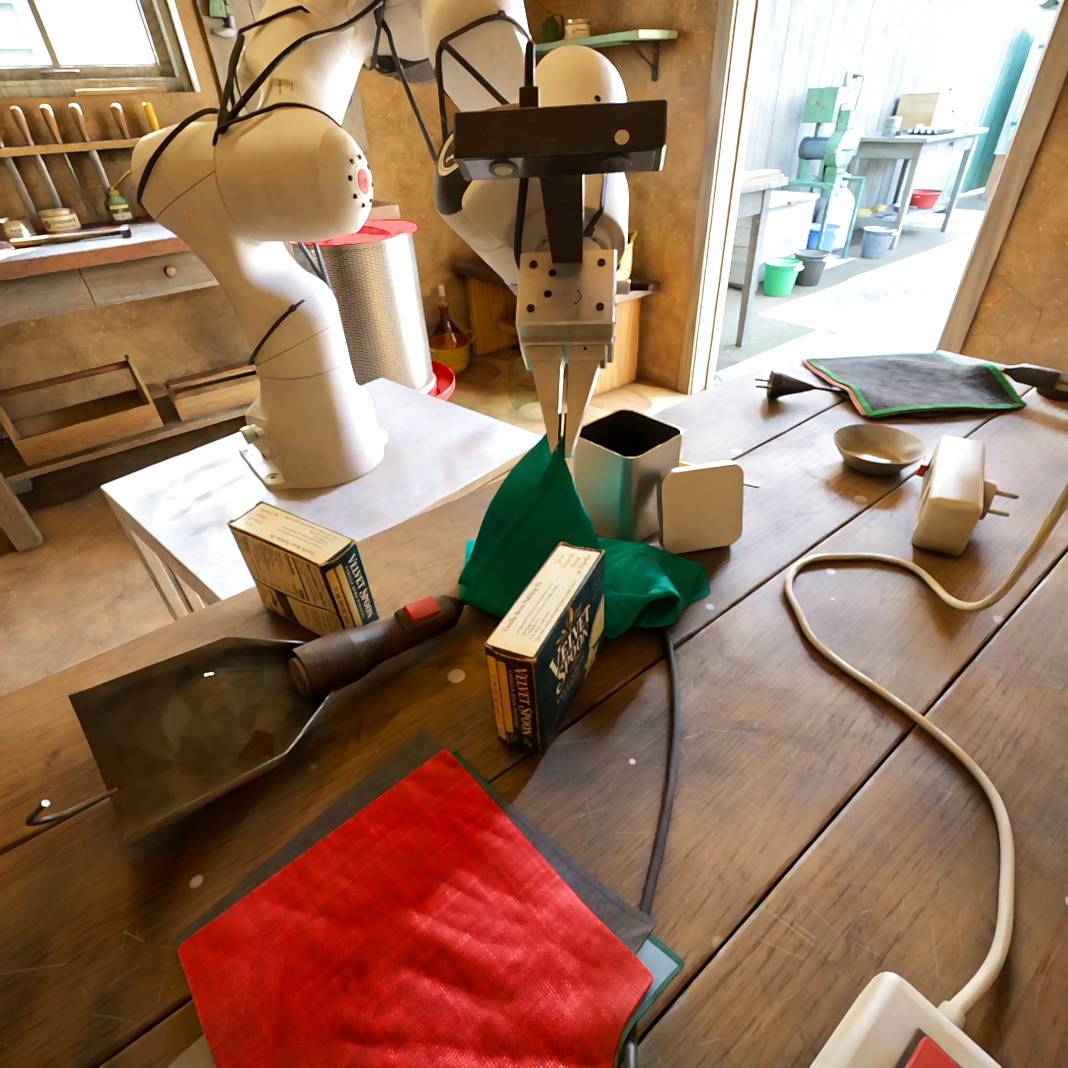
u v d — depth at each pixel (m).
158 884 0.328
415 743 0.391
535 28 2.610
